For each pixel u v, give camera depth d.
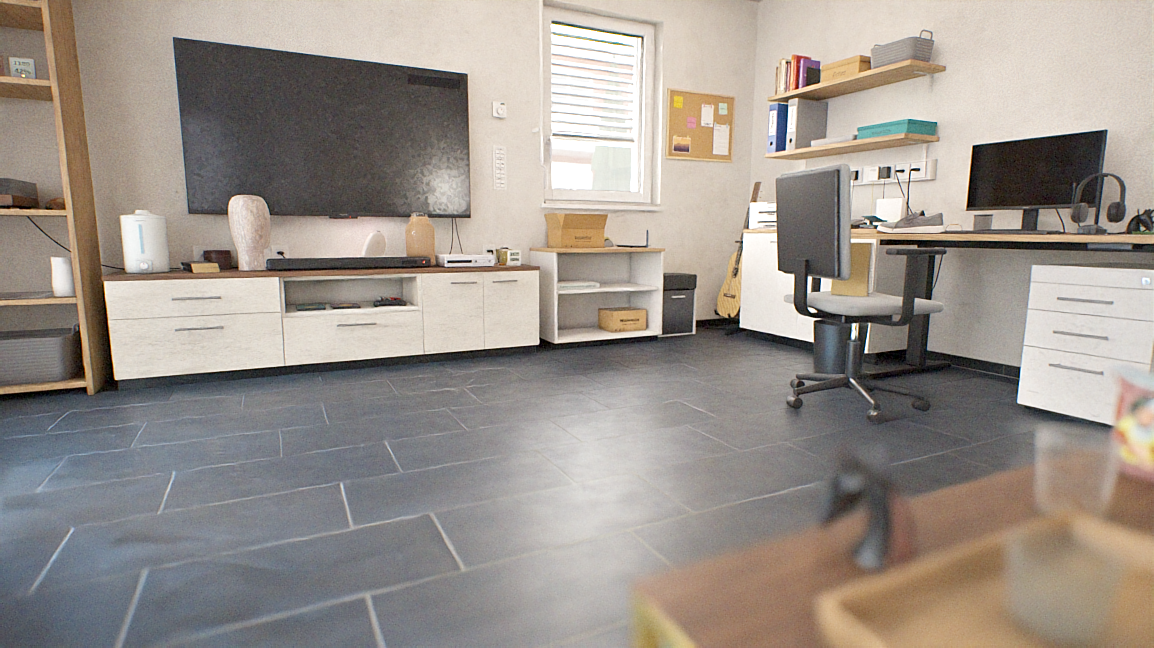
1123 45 2.670
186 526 1.526
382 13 3.426
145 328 2.764
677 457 2.005
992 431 2.288
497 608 1.200
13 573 1.318
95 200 2.972
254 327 2.959
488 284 3.456
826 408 2.572
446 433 2.230
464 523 1.546
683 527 1.531
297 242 3.389
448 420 2.382
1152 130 2.601
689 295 4.333
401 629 1.136
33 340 2.642
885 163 3.712
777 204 2.627
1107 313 2.264
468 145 3.664
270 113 3.184
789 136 3.991
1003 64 3.097
